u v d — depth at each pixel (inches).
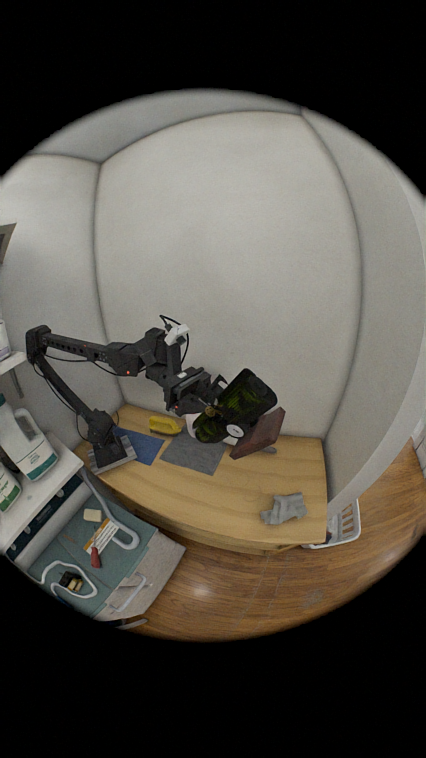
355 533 16.03
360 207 7.53
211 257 19.57
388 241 5.96
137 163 13.93
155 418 28.89
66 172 8.84
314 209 11.97
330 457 19.49
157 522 35.05
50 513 11.77
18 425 10.64
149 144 10.96
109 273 25.76
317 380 21.09
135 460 24.05
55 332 21.33
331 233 12.66
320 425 23.51
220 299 21.64
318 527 11.01
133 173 15.29
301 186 10.80
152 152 12.24
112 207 19.58
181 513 16.18
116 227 21.33
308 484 17.27
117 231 21.64
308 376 21.40
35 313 17.11
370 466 10.05
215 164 12.42
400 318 7.46
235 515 15.50
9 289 11.51
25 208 7.05
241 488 19.05
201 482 20.52
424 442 24.46
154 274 23.18
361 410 14.03
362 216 8.14
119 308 28.10
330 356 19.12
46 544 6.96
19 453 9.81
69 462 15.39
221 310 22.23
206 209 16.61
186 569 22.85
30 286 15.01
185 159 12.66
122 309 27.95
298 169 9.28
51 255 16.72
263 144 8.12
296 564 18.83
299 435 25.73
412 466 24.54
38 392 18.79
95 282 27.28
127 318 28.35
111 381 34.76
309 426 24.35
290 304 18.71
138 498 17.85
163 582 15.82
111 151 10.93
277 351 21.76
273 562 21.91
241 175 12.60
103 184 17.17
